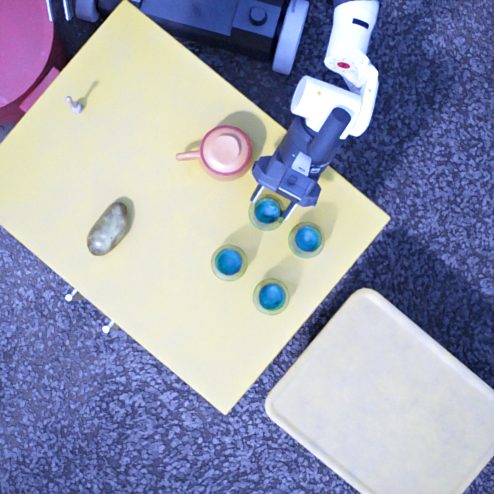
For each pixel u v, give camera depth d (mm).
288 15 3030
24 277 3201
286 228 2204
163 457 3180
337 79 3219
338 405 2825
